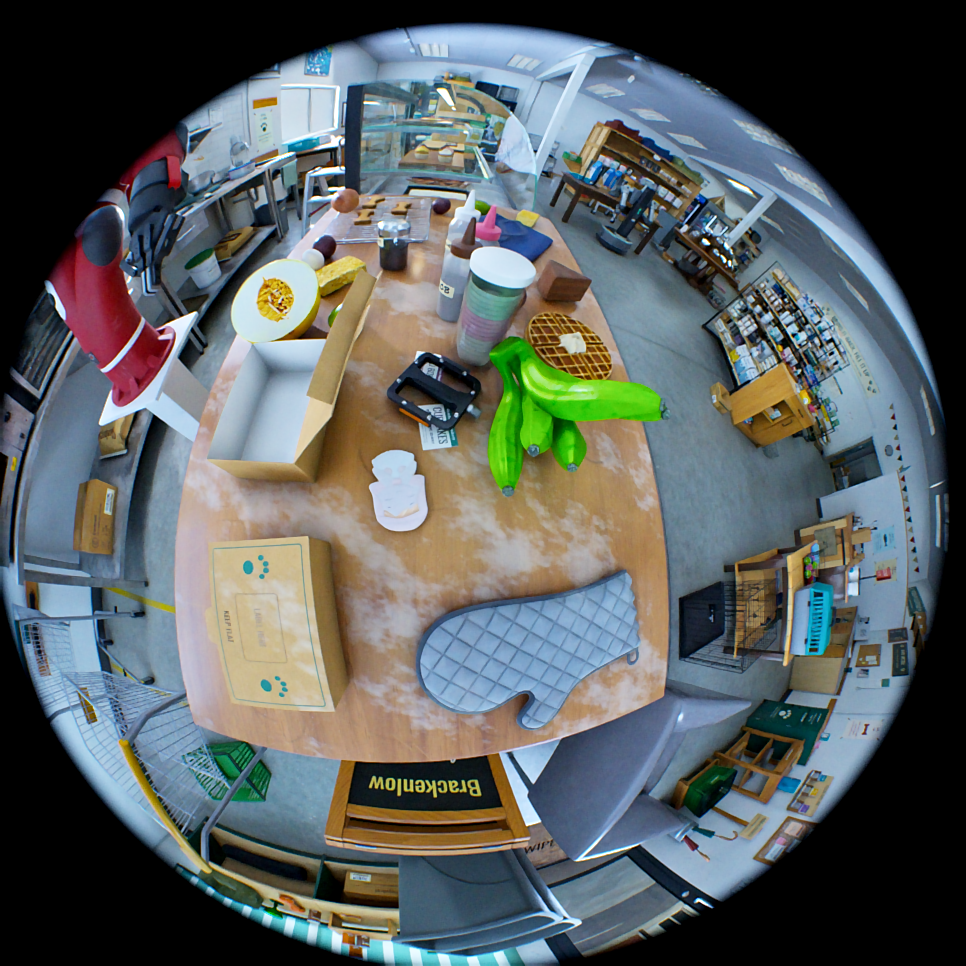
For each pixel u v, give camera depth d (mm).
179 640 204
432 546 312
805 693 1197
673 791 1014
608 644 296
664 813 435
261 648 186
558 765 701
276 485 289
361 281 183
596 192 1955
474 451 351
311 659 196
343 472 311
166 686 662
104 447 614
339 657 244
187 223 445
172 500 938
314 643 200
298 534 283
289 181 1030
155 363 258
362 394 340
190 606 223
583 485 374
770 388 1564
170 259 499
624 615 310
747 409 1876
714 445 1858
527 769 983
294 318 283
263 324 274
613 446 404
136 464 740
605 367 432
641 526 380
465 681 256
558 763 709
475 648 267
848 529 1210
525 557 331
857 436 2398
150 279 107
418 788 442
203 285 991
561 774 654
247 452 288
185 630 212
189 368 1103
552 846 795
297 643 196
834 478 4189
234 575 196
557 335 422
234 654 176
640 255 2877
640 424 434
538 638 282
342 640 265
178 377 361
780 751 697
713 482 1731
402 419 343
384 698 256
